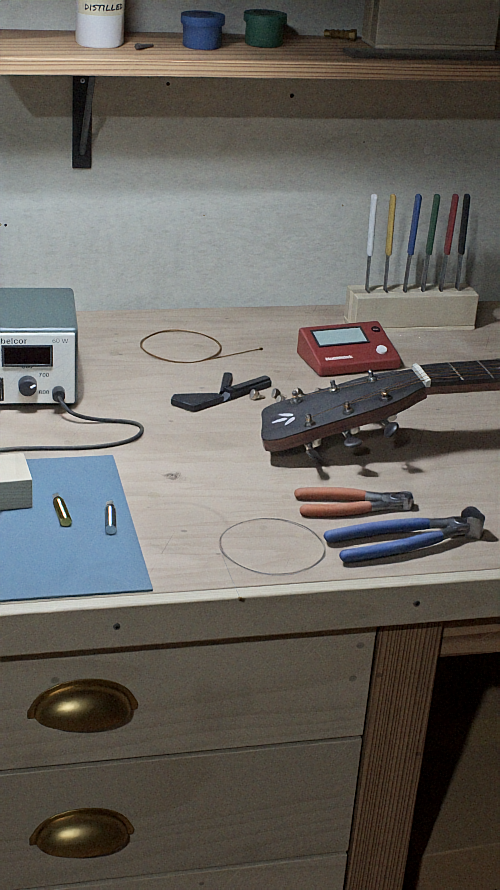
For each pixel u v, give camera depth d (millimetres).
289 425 1443
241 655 1295
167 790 1351
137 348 1706
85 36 1558
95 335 1735
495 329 1839
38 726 1280
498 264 1929
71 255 1784
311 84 1750
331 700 1345
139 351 1698
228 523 1334
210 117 1741
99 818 1338
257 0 1687
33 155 1713
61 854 1326
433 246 1894
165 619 1214
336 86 1759
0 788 1304
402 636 1328
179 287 1838
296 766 1374
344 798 1409
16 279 1782
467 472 1462
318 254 1861
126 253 1800
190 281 1838
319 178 1811
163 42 1616
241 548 1294
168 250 1811
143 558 1262
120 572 1238
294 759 1369
